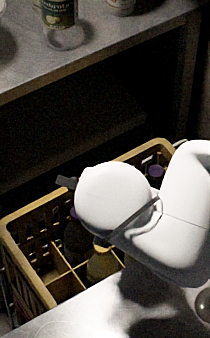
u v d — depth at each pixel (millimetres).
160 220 745
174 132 1875
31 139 1786
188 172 747
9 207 1781
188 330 1086
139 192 740
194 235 738
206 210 741
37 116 1828
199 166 745
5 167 1732
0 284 1859
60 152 1773
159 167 1658
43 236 1657
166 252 735
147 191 745
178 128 1855
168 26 1567
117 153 1911
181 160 756
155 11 1537
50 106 1850
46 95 1869
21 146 1772
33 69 1415
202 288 1128
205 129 1852
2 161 1741
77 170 1851
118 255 1717
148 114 2096
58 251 1649
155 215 749
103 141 1834
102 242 737
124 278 1126
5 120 1812
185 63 1678
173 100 1804
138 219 739
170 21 1534
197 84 1788
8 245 1494
